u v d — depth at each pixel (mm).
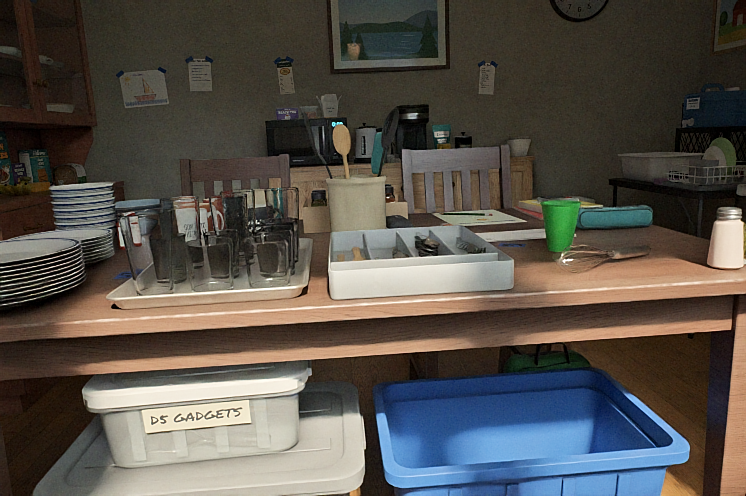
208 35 3417
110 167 3531
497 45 3557
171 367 937
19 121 2304
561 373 1393
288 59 3478
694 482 1553
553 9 3538
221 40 3428
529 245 1253
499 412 1390
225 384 996
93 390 990
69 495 959
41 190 2592
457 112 3624
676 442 1058
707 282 907
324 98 3315
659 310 983
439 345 965
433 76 3567
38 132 3024
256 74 3484
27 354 914
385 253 1214
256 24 3425
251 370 1065
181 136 3526
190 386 991
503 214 1733
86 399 982
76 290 1028
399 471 1008
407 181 2010
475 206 3284
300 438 1126
